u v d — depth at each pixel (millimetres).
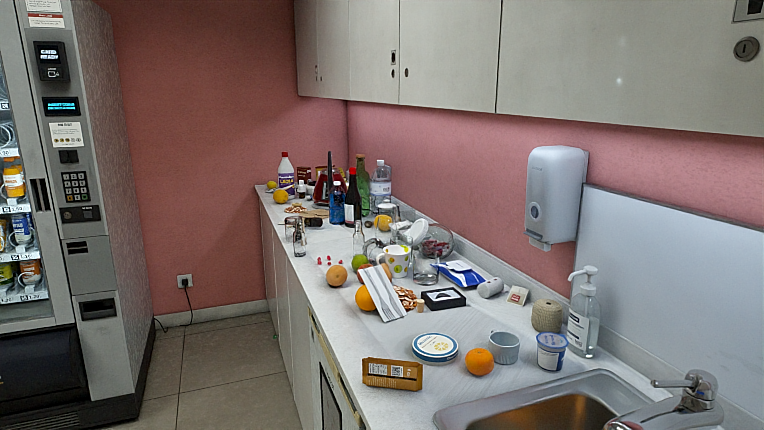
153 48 2569
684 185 893
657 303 955
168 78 2631
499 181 1476
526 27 790
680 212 889
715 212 842
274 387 2369
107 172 1983
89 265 1899
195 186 2821
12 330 1858
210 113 2752
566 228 1137
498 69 875
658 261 944
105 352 2004
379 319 1252
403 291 1346
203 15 2616
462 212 1719
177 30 2589
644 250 973
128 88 2574
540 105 774
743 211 797
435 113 1851
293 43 2821
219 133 2796
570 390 957
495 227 1521
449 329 1201
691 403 772
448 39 1044
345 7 1757
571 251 1200
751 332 788
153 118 2653
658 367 965
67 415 2013
